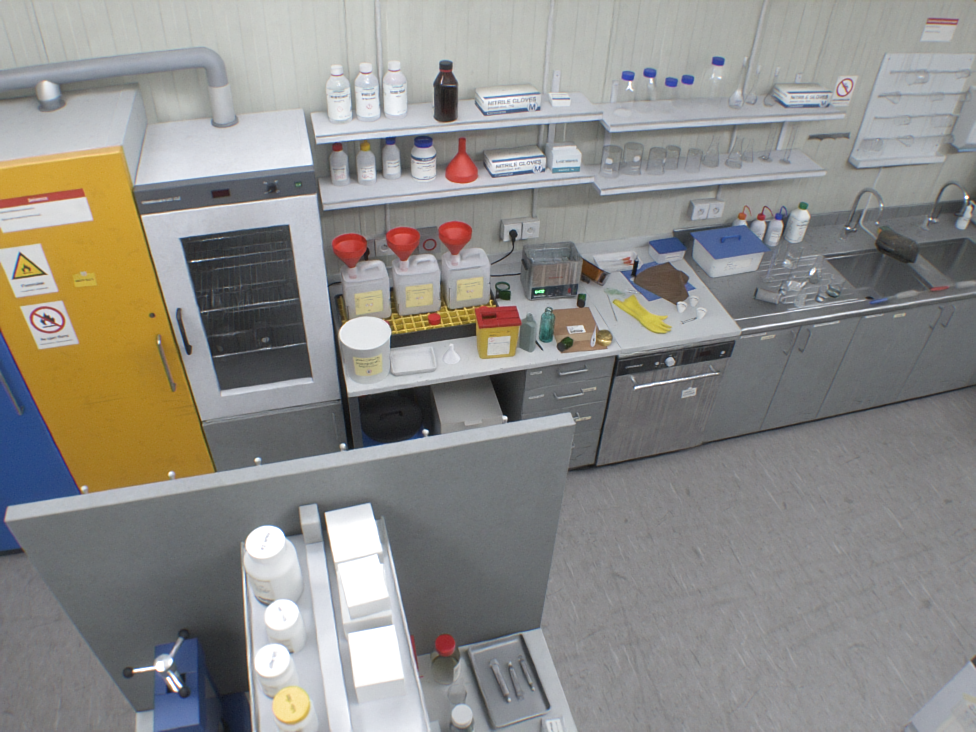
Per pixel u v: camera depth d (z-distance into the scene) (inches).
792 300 140.32
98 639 67.88
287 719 48.85
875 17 131.07
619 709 115.88
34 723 108.73
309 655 56.43
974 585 133.85
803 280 145.55
